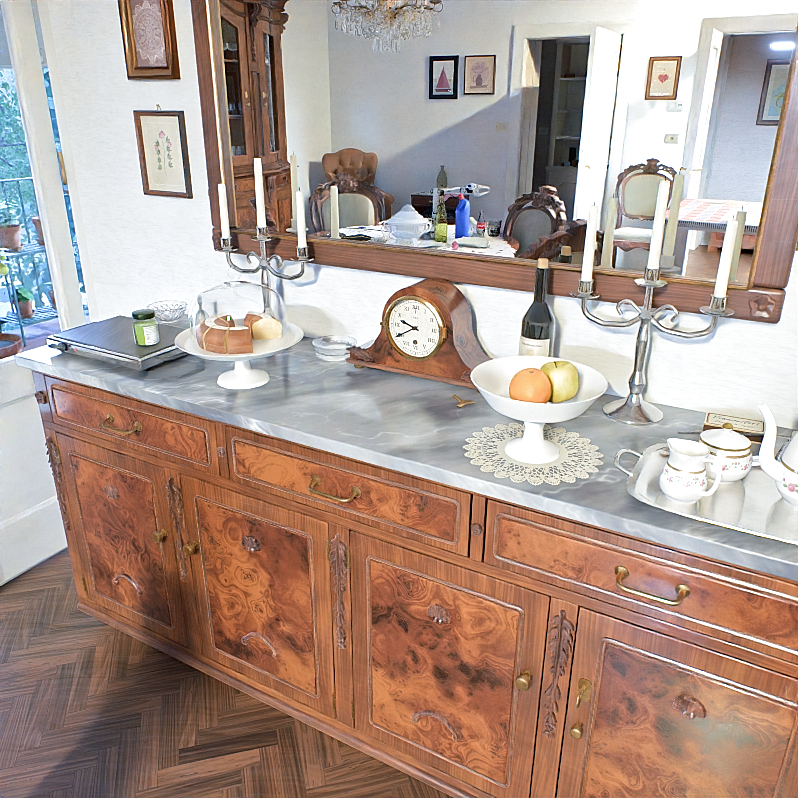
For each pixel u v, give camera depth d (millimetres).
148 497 1859
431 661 1534
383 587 1533
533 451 1348
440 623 1467
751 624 1141
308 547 1615
